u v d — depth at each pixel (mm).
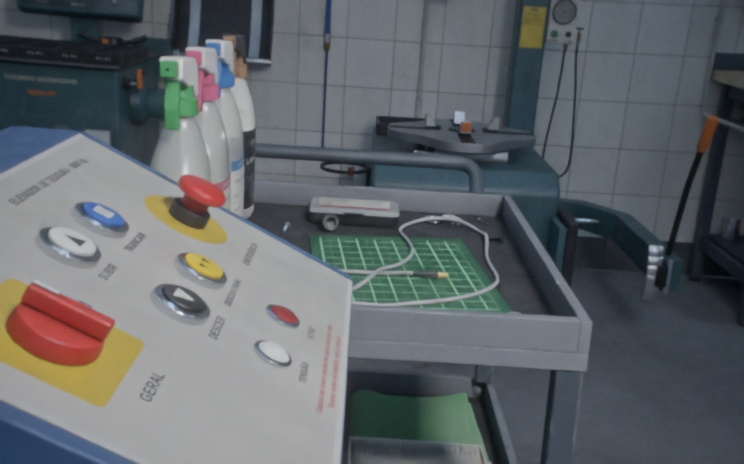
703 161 3869
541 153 3852
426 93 3777
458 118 3233
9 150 681
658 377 2921
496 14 3692
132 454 413
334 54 3729
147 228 657
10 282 490
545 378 2846
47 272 521
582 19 3702
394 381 1505
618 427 2567
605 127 3824
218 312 593
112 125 3061
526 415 2592
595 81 3771
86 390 437
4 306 466
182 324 551
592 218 3556
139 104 3184
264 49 3614
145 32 3701
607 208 3547
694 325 3405
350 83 3762
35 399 411
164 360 501
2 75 3014
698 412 2701
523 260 1206
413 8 3682
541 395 2726
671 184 3895
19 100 3037
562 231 2792
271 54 3727
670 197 3913
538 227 2933
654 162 3868
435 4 3678
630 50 3738
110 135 3062
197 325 559
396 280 1082
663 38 3727
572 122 3501
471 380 1506
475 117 3806
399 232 1285
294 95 3774
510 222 1343
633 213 3929
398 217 1323
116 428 423
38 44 3067
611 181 3889
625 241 3322
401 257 1174
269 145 1475
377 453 1199
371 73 3752
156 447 426
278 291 684
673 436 2544
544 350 909
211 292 616
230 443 462
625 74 3764
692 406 2737
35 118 3053
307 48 3722
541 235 2941
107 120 3056
